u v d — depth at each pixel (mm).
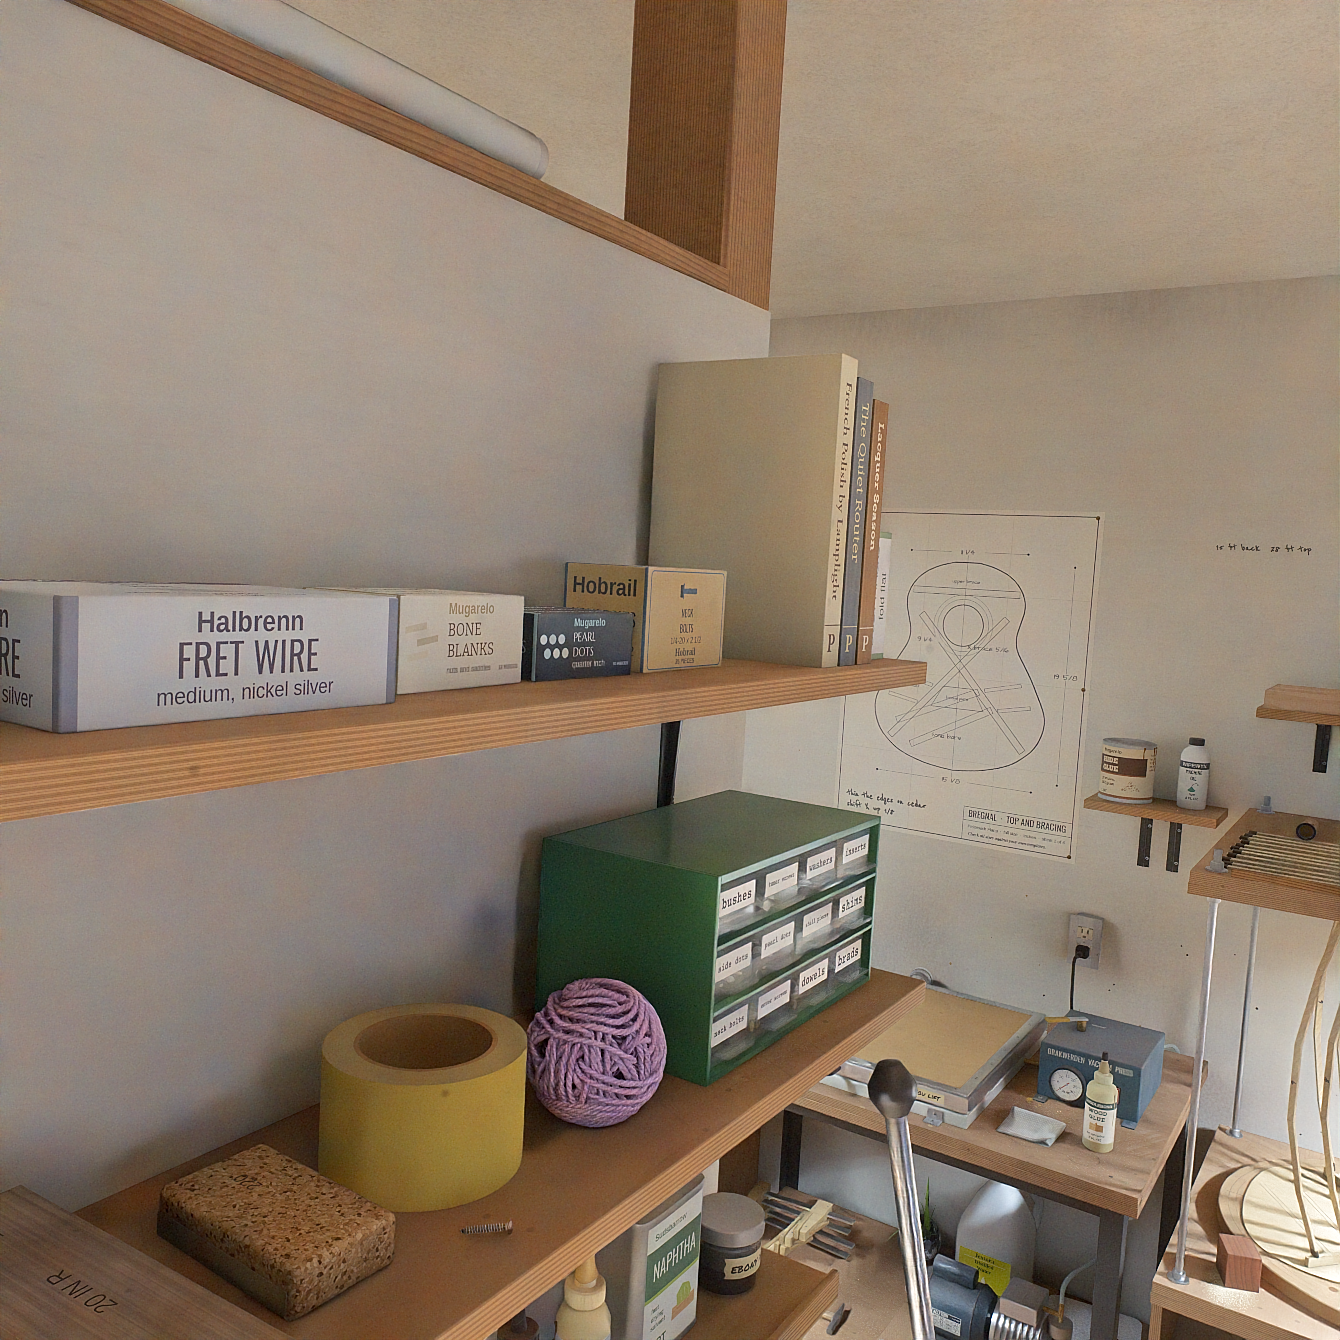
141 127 586
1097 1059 2232
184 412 620
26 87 539
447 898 824
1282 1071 2447
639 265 944
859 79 1535
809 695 825
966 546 2770
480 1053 702
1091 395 2601
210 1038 670
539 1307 962
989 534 2738
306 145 668
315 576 701
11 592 429
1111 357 2575
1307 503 2379
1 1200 559
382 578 746
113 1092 622
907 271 2484
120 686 433
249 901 683
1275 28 1339
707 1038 788
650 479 984
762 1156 3151
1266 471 2417
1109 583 2596
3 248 537
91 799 386
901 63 1480
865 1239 2842
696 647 816
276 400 667
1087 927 2608
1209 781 2501
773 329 3030
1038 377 2663
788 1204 2978
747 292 1089
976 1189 2824
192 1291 499
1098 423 2595
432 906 812
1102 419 2590
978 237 2210
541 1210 632
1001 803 2749
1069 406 2628
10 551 552
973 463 2754
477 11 1403
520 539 853
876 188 1962
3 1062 572
